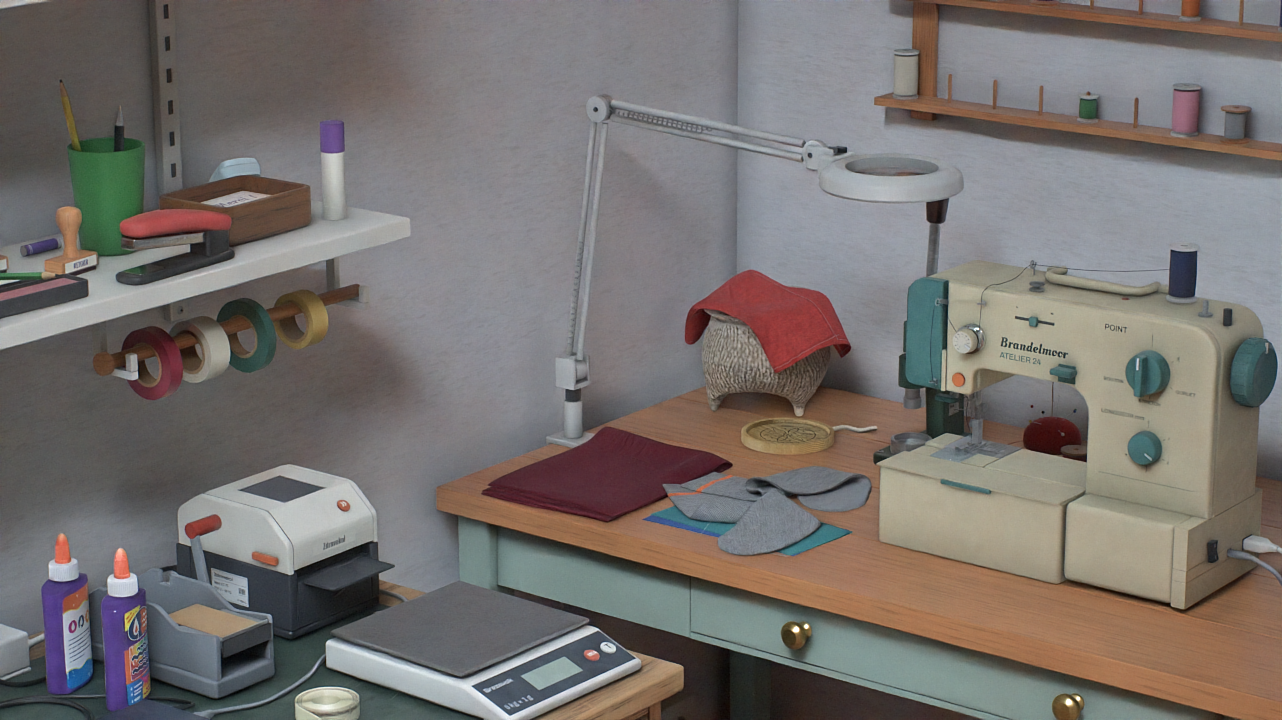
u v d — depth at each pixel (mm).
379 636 2772
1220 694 2757
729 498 3273
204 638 2713
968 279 3082
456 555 3431
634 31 3532
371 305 3240
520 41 3367
